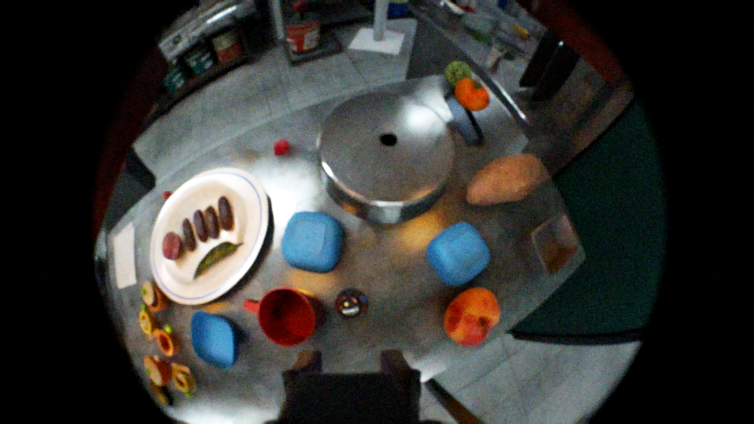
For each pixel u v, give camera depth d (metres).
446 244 0.393
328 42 1.830
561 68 0.467
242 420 0.295
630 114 0.236
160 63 0.054
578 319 0.606
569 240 0.420
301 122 0.495
